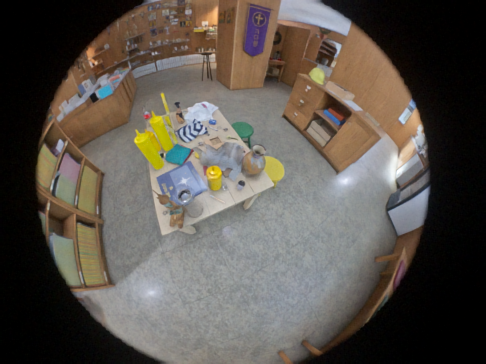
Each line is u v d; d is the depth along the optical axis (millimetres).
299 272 835
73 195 598
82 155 789
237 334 560
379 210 1154
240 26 1259
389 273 554
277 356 395
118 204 999
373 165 1620
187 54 3315
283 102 2255
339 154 1273
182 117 818
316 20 2098
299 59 2226
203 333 546
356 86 1032
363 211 1141
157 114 1766
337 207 1157
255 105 2054
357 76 936
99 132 1437
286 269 850
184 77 2749
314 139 1573
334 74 1223
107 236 827
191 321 595
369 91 898
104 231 842
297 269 848
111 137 1470
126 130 1552
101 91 1019
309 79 1179
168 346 410
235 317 644
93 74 1206
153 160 573
